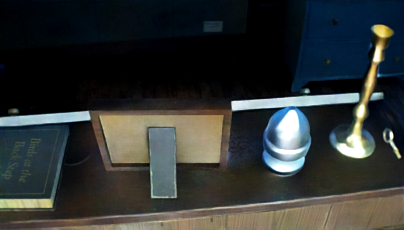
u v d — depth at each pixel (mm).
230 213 706
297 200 706
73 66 2913
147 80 2787
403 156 777
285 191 719
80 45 2603
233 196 712
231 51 2778
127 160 745
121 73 2847
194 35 2641
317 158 776
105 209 691
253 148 796
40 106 2593
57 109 2571
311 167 760
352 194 714
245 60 2961
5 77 2827
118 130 679
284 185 729
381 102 898
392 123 847
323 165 763
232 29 2642
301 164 750
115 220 687
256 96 2663
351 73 2661
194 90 2708
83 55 2647
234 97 2655
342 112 873
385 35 673
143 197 711
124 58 2981
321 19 2401
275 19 3133
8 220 670
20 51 2575
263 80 2788
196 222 711
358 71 2656
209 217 707
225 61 2951
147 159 743
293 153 708
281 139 703
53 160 733
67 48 2603
